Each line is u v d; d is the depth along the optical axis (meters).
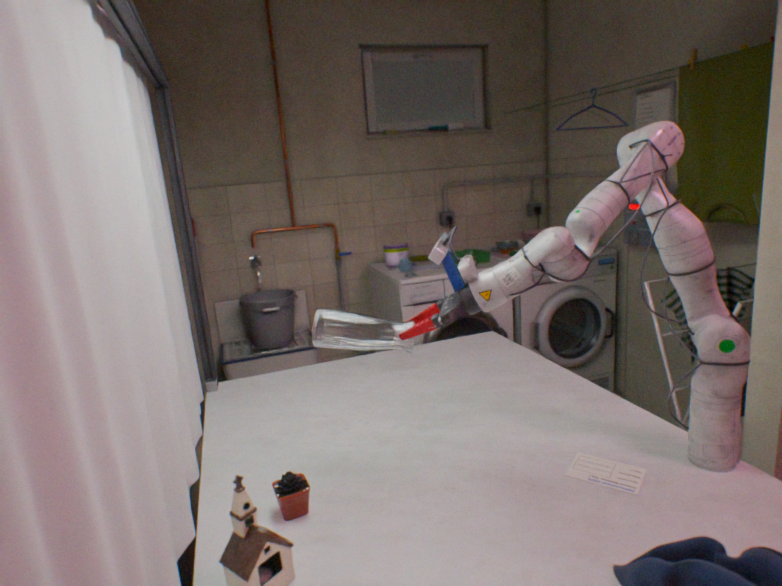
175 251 1.562
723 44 2.066
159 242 1.269
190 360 1.525
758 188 1.710
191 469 1.191
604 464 1.140
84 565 0.456
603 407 1.403
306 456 1.274
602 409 1.392
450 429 1.350
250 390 1.715
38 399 0.418
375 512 1.041
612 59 2.638
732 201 1.806
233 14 2.561
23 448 0.403
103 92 0.823
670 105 2.332
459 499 1.061
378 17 2.785
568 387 1.544
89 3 0.813
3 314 0.391
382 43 2.818
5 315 0.393
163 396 0.935
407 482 1.134
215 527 1.034
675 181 2.378
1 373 0.386
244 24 2.585
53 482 0.429
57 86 0.622
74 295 0.527
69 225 0.598
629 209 2.527
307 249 2.895
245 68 2.624
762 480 1.044
